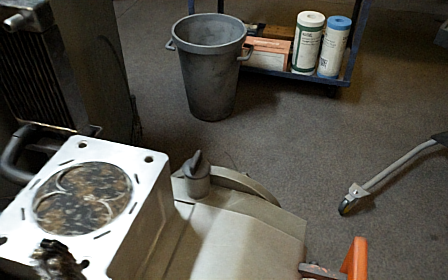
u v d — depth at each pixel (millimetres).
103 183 308
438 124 1730
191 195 385
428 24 2520
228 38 1667
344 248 1242
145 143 1614
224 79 1555
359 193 1306
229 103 1688
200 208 377
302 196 1405
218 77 1533
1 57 528
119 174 316
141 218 297
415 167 1523
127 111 1325
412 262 1206
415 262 1207
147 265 332
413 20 2565
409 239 1270
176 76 2011
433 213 1352
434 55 2208
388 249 1241
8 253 259
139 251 313
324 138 1650
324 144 1621
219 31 1668
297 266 357
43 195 298
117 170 319
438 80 2007
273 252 356
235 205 384
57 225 277
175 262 333
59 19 786
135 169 319
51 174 314
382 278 1165
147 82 1966
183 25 1596
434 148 1609
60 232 272
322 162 1539
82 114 595
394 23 2526
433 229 1301
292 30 2068
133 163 324
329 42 1644
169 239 357
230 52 1469
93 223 280
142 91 1904
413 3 2785
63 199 295
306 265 354
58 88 541
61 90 537
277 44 1787
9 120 1019
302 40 1667
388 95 1899
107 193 301
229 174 393
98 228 278
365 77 2022
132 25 2465
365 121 1741
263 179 1466
